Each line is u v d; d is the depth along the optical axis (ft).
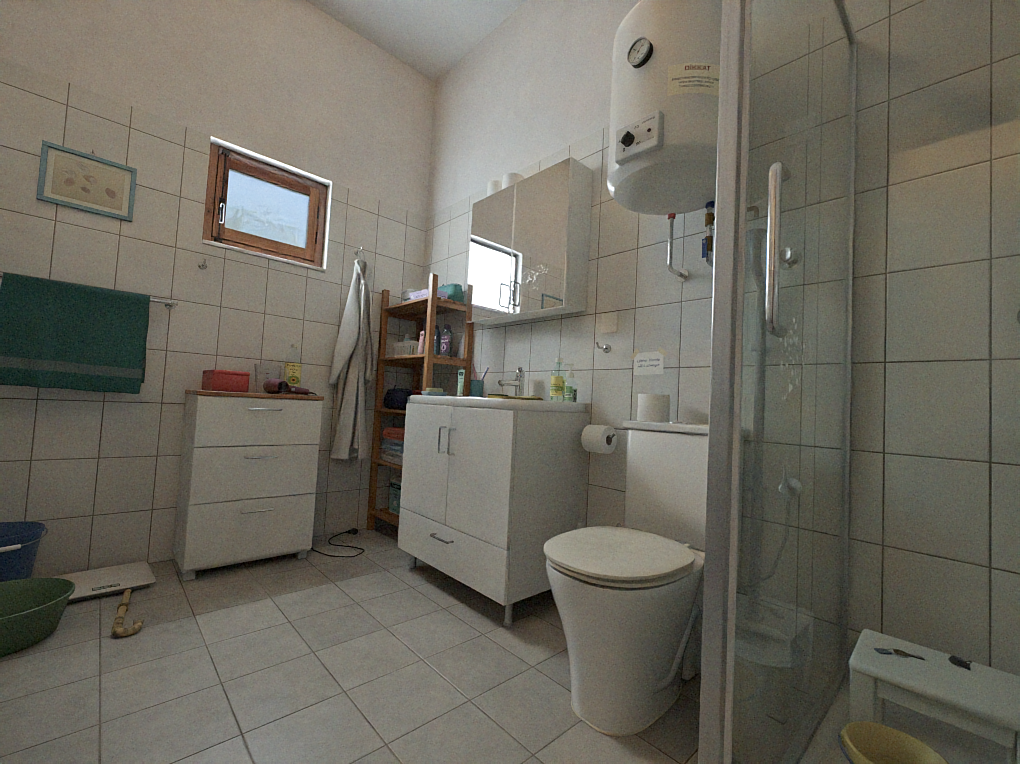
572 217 6.310
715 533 2.120
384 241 9.405
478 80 8.984
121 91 6.531
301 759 3.292
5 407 5.762
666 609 3.669
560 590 3.761
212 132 7.303
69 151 6.124
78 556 6.230
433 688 4.178
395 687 4.165
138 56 6.662
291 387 7.501
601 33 6.708
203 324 7.224
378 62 9.304
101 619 5.094
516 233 7.010
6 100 5.763
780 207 1.905
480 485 5.685
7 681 3.973
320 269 8.460
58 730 3.447
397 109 9.607
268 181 8.084
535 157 7.586
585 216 6.516
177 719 3.624
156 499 6.817
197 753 3.298
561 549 3.909
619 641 3.565
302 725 3.629
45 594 5.088
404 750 3.425
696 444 4.602
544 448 5.701
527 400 5.476
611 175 4.742
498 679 4.365
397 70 9.606
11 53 5.792
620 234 6.201
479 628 5.329
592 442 5.793
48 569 6.030
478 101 8.933
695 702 4.171
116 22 6.492
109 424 6.449
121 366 6.301
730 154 2.194
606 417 6.158
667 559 3.791
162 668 4.268
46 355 5.791
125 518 6.571
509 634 5.226
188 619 5.192
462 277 8.912
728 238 2.173
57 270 6.083
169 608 5.426
